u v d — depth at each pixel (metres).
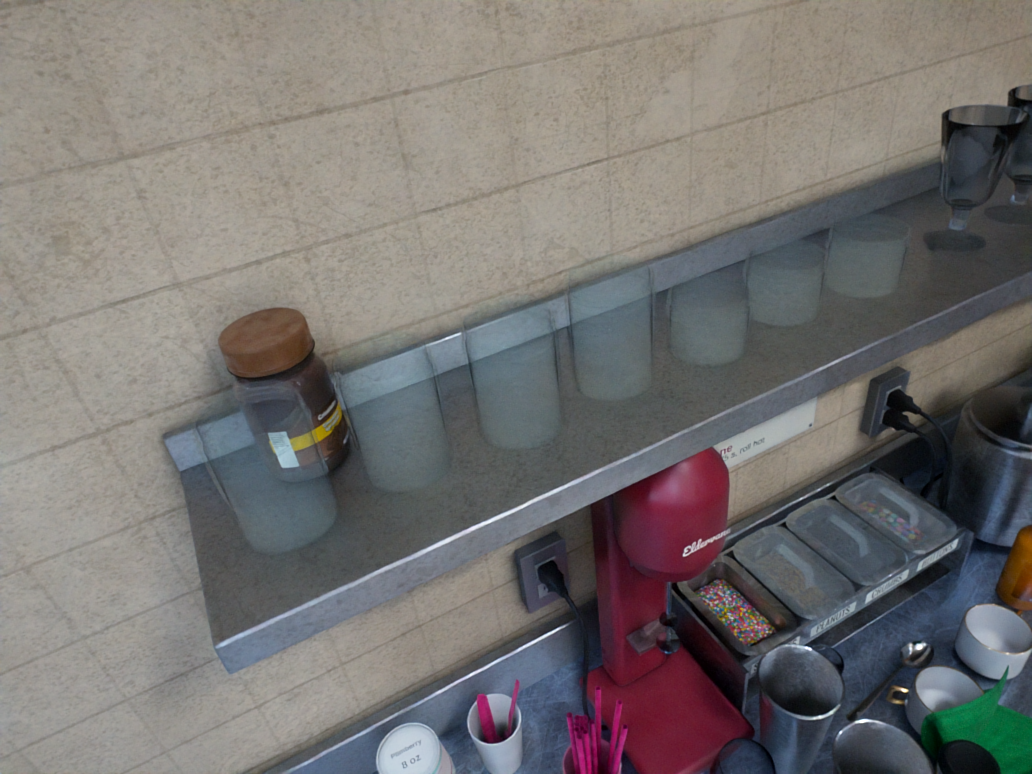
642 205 0.805
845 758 0.863
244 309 0.649
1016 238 0.864
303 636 0.541
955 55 0.928
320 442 0.627
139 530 0.704
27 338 0.578
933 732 0.946
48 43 0.498
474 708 0.990
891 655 1.084
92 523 0.678
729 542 1.187
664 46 0.724
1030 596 1.096
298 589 0.542
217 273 0.623
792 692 0.967
